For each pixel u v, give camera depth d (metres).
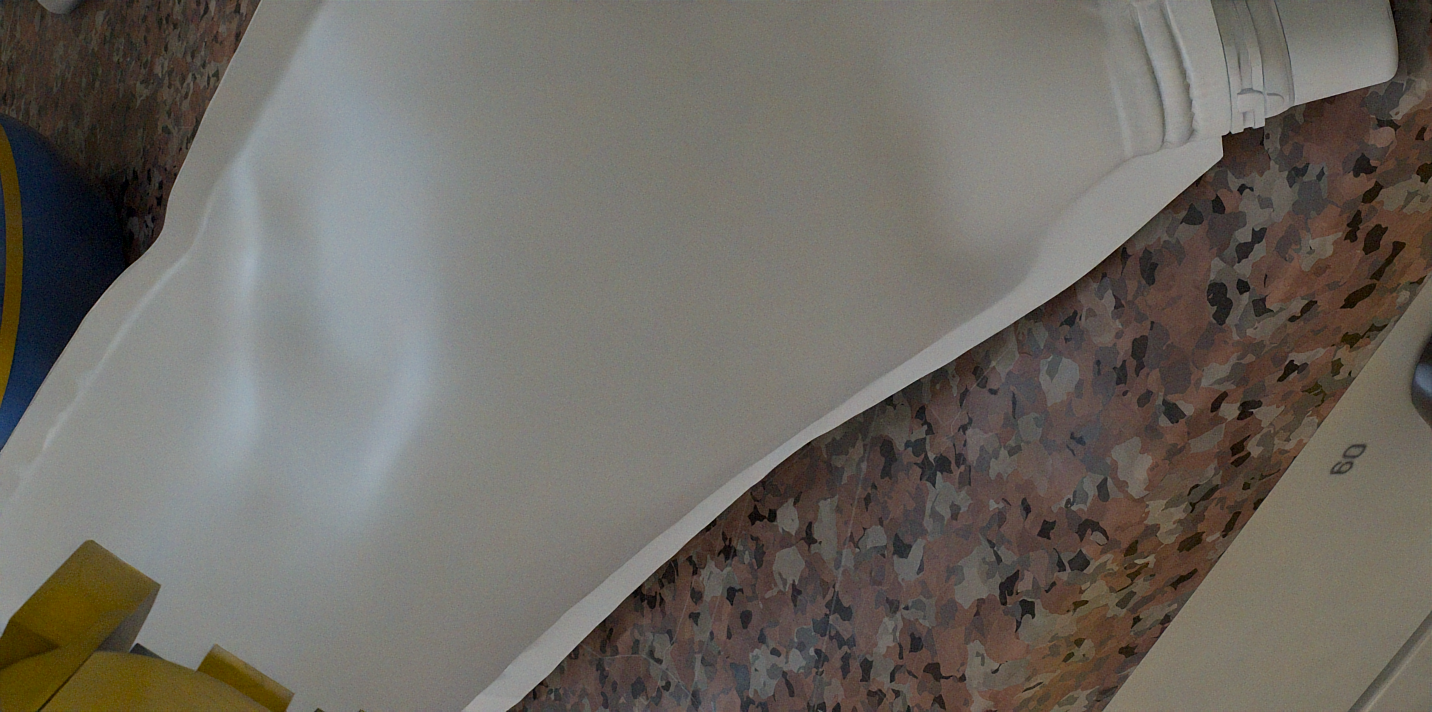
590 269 0.276
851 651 0.363
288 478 0.303
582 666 0.418
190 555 0.320
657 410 0.300
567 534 0.321
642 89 0.257
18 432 0.311
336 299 0.280
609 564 0.347
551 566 0.330
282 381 0.290
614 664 0.410
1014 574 0.338
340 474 0.301
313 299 0.281
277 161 0.263
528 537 0.317
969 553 0.345
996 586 0.340
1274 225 0.306
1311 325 0.315
